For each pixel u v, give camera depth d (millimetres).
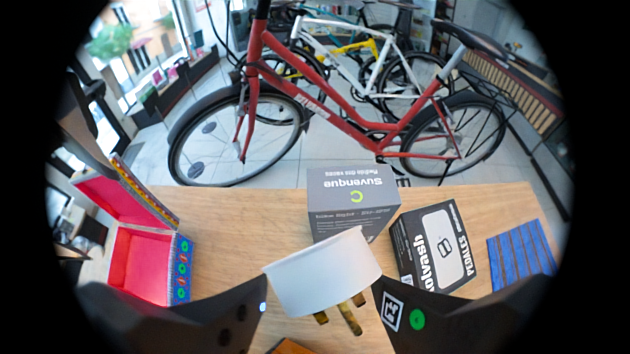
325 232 211
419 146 1207
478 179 985
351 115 628
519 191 261
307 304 56
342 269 62
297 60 444
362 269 63
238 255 267
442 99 475
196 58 2506
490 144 645
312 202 170
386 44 815
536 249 154
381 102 1171
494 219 242
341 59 2291
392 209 170
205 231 292
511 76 1028
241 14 4372
